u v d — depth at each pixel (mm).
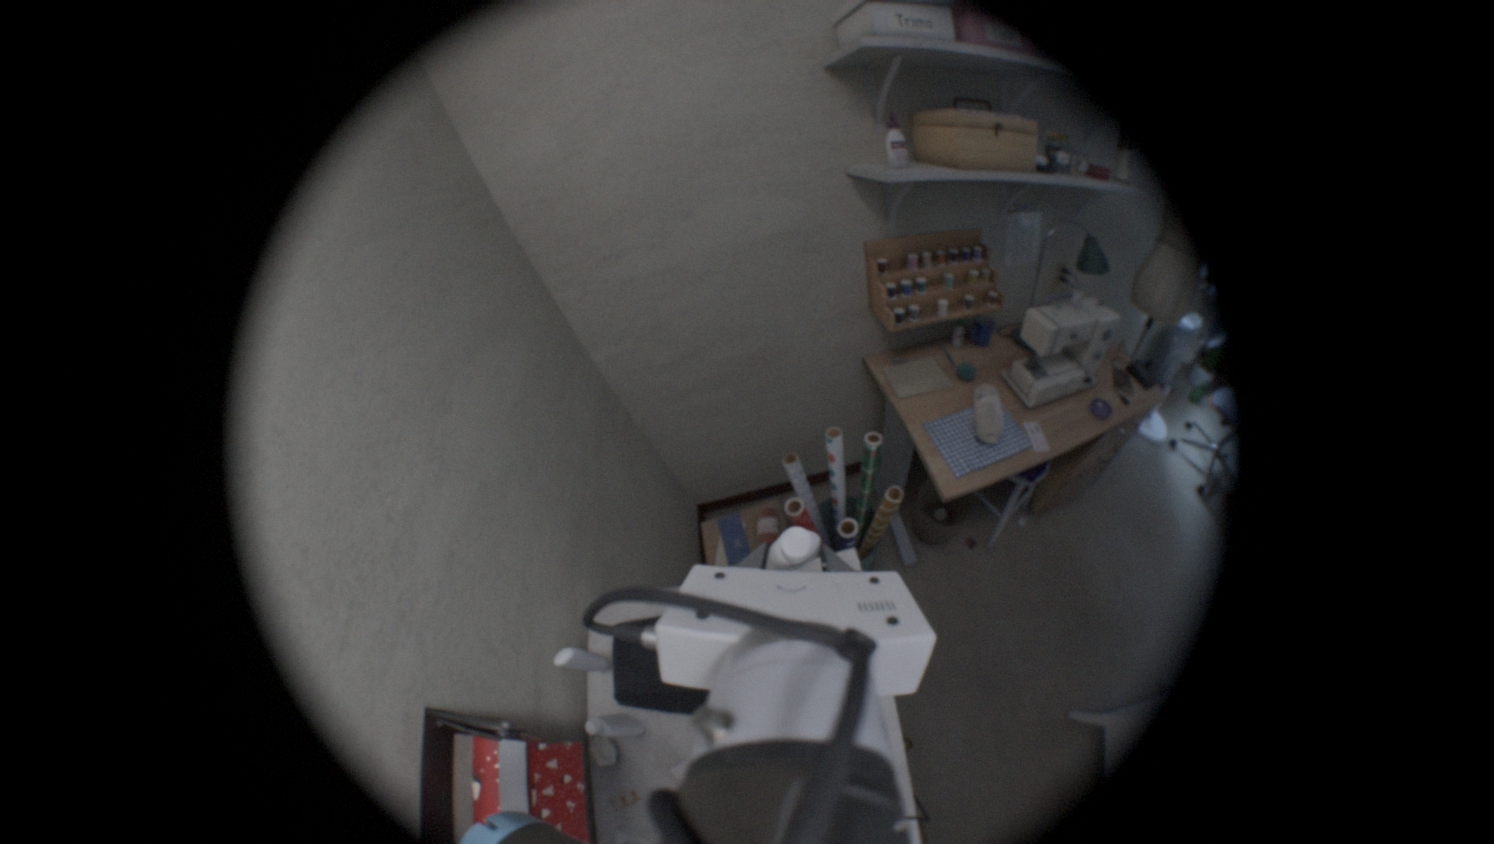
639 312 927
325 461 206
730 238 789
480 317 541
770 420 1333
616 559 855
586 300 869
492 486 508
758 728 64
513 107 410
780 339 1054
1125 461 1054
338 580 188
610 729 376
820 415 1340
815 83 465
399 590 268
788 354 1102
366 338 278
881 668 111
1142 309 625
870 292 917
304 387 182
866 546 1018
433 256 405
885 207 723
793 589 159
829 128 559
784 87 477
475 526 443
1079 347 600
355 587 207
